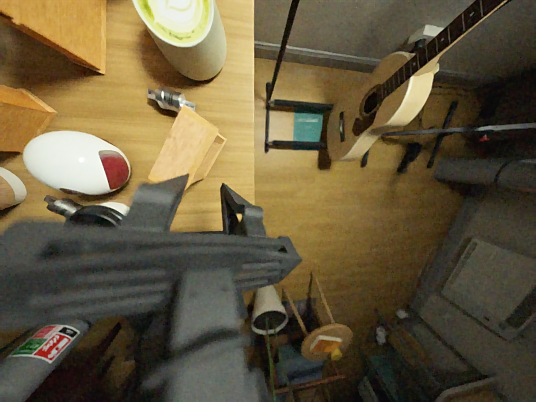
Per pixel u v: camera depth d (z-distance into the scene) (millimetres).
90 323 838
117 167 201
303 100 907
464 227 1418
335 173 1107
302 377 1276
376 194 1231
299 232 1242
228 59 220
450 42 354
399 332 1975
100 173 185
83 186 181
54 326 739
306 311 1607
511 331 1125
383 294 1734
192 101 231
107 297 64
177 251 60
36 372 628
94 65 189
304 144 897
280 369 1099
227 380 51
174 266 66
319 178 1101
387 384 1960
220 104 238
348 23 596
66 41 158
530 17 550
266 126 906
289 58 797
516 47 694
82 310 65
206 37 159
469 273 1333
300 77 863
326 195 1160
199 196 283
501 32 617
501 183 925
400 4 517
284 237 127
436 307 1650
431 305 1649
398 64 480
